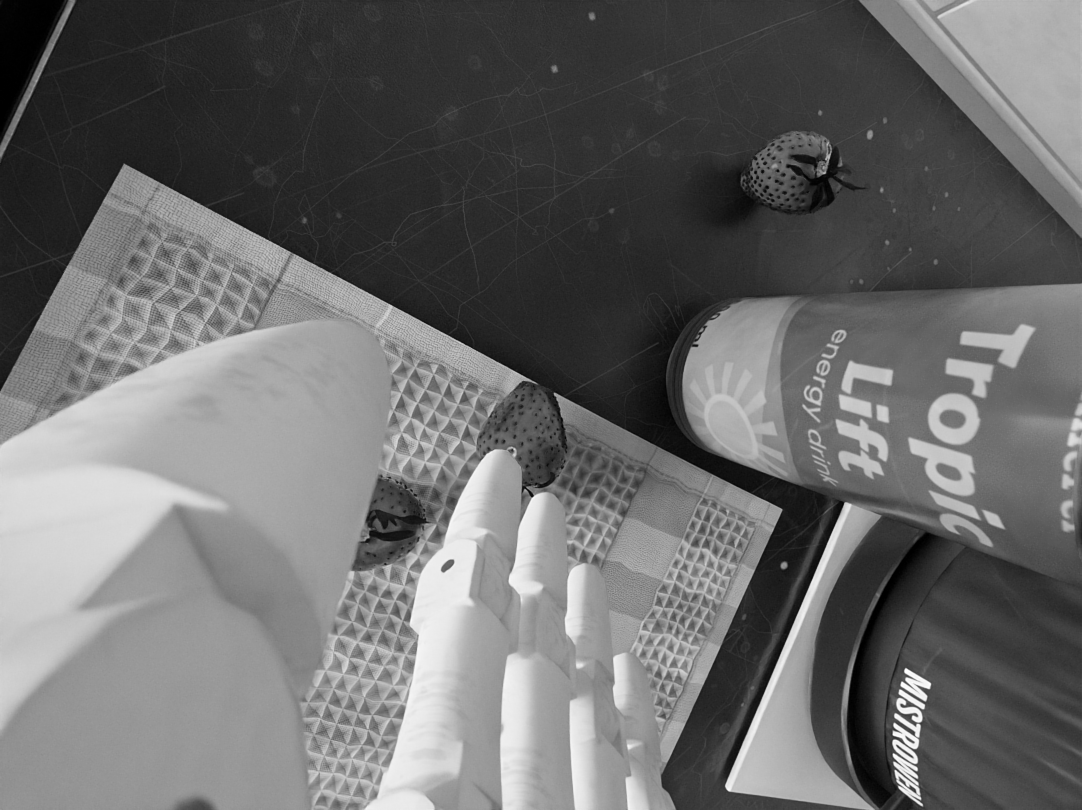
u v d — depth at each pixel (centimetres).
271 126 17.3
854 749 28.2
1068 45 23.3
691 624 25.9
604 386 22.8
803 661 28.5
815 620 28.4
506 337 21.0
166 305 16.7
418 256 19.4
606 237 21.8
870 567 27.0
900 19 25.0
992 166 29.1
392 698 21.1
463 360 20.2
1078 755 19.7
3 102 15.8
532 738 8.5
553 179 20.7
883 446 13.8
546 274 21.2
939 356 12.8
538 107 20.1
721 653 27.2
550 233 21.0
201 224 16.7
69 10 15.2
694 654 26.2
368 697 20.7
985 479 11.7
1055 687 20.8
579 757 10.0
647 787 11.0
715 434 20.5
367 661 20.5
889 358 13.9
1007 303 12.5
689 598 25.6
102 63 15.6
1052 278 32.3
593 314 22.1
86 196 15.9
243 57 16.7
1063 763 20.1
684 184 22.7
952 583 25.1
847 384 14.7
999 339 11.9
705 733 27.6
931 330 13.4
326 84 17.6
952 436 12.2
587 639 12.2
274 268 17.6
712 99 22.6
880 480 14.2
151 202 16.2
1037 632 22.0
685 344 21.7
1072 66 24.1
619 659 13.9
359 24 17.7
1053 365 10.8
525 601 10.9
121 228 16.0
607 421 22.7
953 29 24.8
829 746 28.2
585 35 20.4
